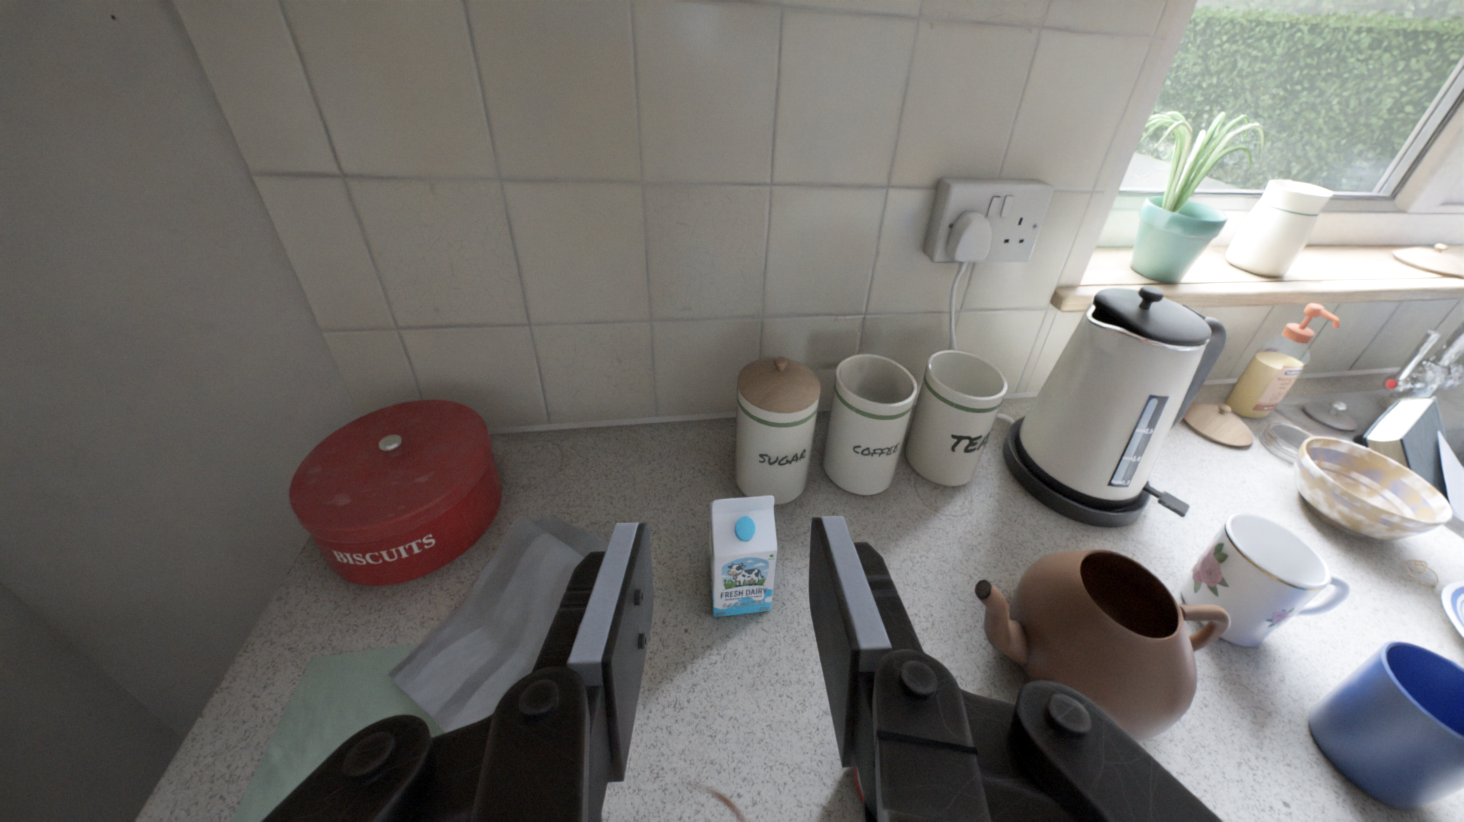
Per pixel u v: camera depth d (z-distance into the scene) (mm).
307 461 508
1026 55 555
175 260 513
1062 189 648
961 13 521
